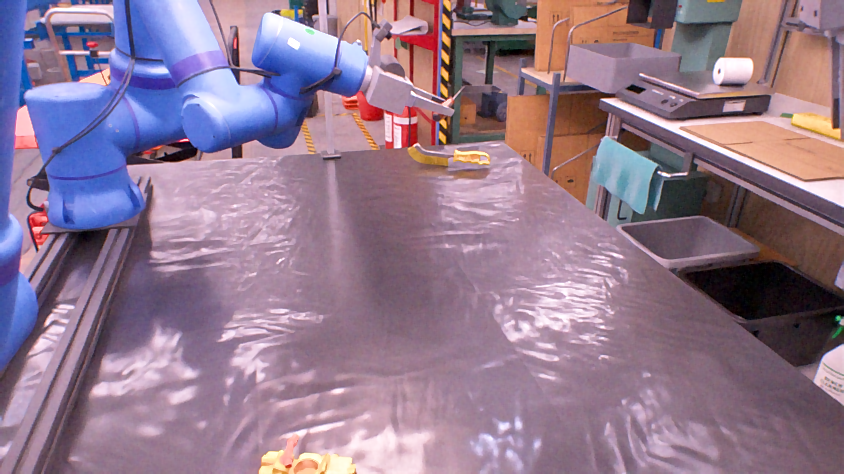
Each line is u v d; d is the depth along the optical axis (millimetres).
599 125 2747
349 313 1116
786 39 2046
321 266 1275
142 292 1170
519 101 2723
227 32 9529
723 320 1118
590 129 2868
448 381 948
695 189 2341
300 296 1166
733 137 1594
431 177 1770
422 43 3574
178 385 930
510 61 7678
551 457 812
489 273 1260
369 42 5746
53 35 3396
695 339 1062
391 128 4192
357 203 1585
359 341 1038
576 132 2854
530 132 2791
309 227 1447
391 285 1209
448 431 851
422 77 4024
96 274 1150
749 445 840
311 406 892
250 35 9294
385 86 1097
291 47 1045
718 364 1000
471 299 1167
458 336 1057
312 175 1767
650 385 949
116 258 1208
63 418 842
